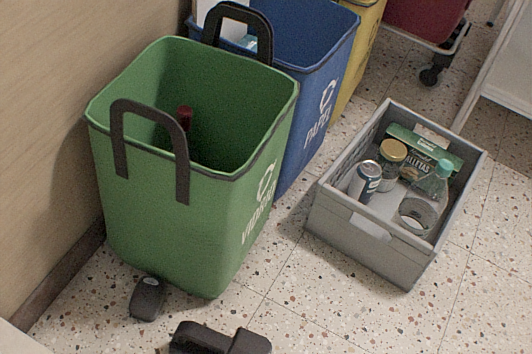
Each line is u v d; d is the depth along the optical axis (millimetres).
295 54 1218
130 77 904
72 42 759
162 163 790
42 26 683
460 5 1291
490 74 1228
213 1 1015
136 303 1053
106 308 1089
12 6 613
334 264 1180
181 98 1066
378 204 1272
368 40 1293
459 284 1169
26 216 879
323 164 1353
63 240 1035
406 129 1261
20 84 705
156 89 1020
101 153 849
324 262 1182
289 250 1195
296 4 1112
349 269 1175
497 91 1251
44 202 909
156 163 798
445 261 1203
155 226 945
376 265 1149
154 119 709
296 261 1179
